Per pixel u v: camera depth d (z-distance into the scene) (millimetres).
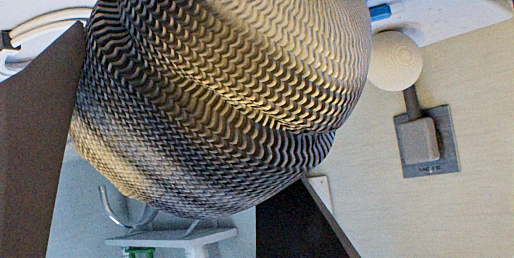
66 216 1696
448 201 662
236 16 72
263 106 81
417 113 648
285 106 81
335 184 882
